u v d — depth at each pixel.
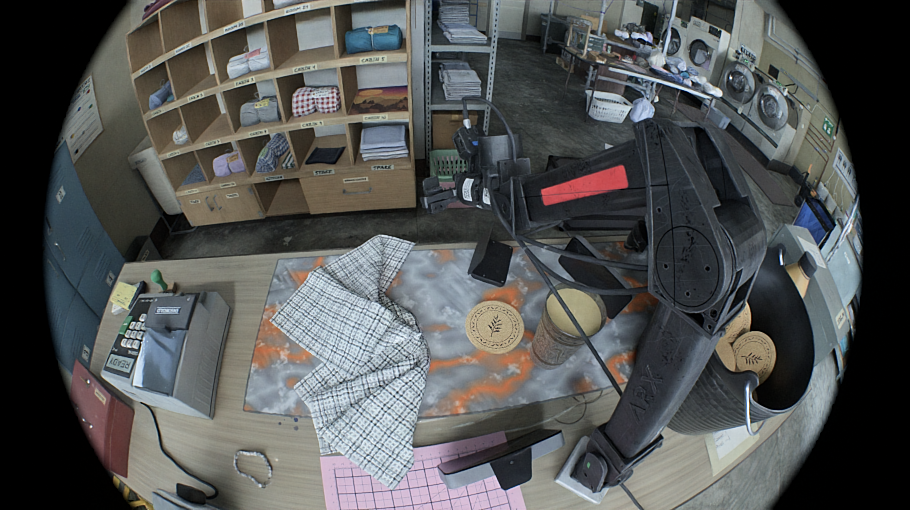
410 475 0.364
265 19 1.013
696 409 0.304
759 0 2.121
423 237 1.948
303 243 1.883
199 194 1.646
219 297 0.473
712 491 0.853
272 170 1.692
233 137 1.435
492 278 0.581
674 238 0.156
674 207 0.151
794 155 3.075
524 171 0.414
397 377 0.435
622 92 4.183
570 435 0.407
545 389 0.457
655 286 0.187
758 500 0.658
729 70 3.600
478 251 0.602
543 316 0.409
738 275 0.132
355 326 0.475
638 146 0.165
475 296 0.573
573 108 3.533
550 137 2.920
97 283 0.830
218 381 0.424
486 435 0.407
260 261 0.607
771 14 2.268
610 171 0.216
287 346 0.485
